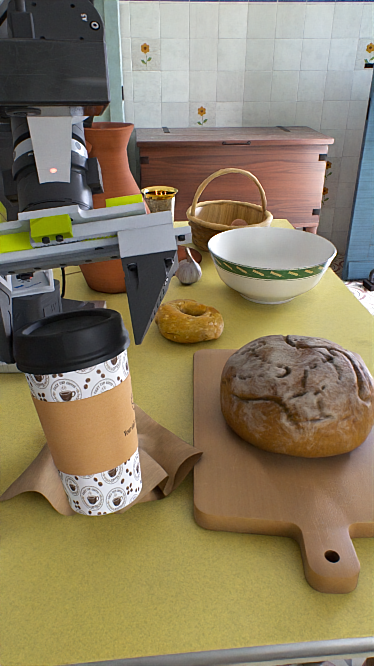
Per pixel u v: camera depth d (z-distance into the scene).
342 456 0.619
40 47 0.293
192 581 0.501
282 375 0.617
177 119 3.033
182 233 0.418
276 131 2.873
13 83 0.293
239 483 0.580
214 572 0.509
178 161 2.662
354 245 3.009
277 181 2.754
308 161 2.723
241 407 0.617
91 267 1.029
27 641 0.452
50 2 0.360
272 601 0.484
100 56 0.301
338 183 3.287
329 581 0.482
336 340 0.905
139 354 0.862
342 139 3.170
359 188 2.864
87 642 0.451
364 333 0.928
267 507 0.550
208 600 0.484
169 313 0.884
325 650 0.458
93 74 0.302
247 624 0.465
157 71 2.915
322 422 0.580
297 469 0.599
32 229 0.399
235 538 0.544
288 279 0.948
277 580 0.502
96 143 0.950
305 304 1.030
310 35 2.907
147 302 0.410
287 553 0.528
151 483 0.550
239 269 0.955
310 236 1.100
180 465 0.621
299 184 2.772
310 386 0.598
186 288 1.094
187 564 0.517
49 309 0.862
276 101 3.041
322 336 0.917
